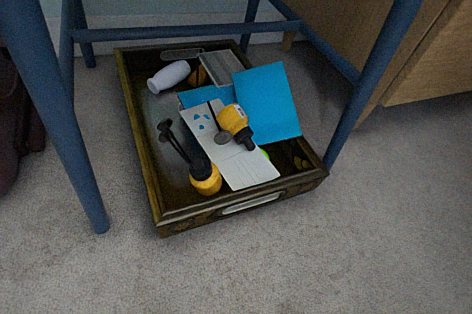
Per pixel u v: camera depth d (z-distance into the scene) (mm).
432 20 401
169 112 569
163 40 701
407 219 491
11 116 454
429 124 683
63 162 282
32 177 439
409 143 625
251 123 509
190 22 691
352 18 533
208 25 435
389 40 335
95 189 331
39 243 378
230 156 466
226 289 374
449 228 491
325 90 713
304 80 729
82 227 400
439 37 403
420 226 485
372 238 456
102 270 368
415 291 410
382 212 493
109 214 418
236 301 367
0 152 392
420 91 511
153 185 395
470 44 449
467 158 621
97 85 601
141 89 603
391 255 442
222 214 419
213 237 419
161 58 642
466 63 493
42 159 463
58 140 257
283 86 518
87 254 378
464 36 425
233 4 705
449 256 455
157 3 636
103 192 440
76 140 269
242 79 537
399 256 442
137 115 478
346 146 589
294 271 403
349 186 520
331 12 580
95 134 513
